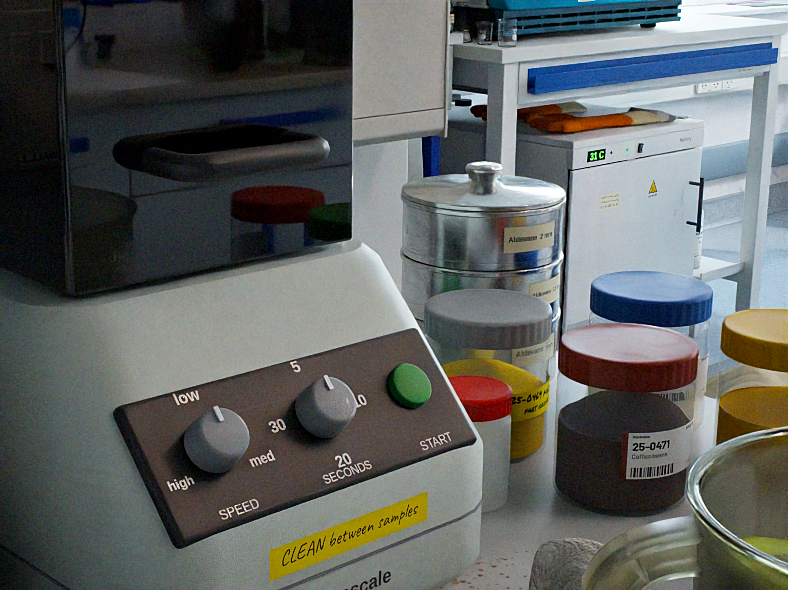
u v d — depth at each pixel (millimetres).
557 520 735
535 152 3617
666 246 3883
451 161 3838
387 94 979
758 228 4109
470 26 3373
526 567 684
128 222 620
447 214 880
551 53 3303
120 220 619
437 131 1022
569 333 762
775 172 5668
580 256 3633
